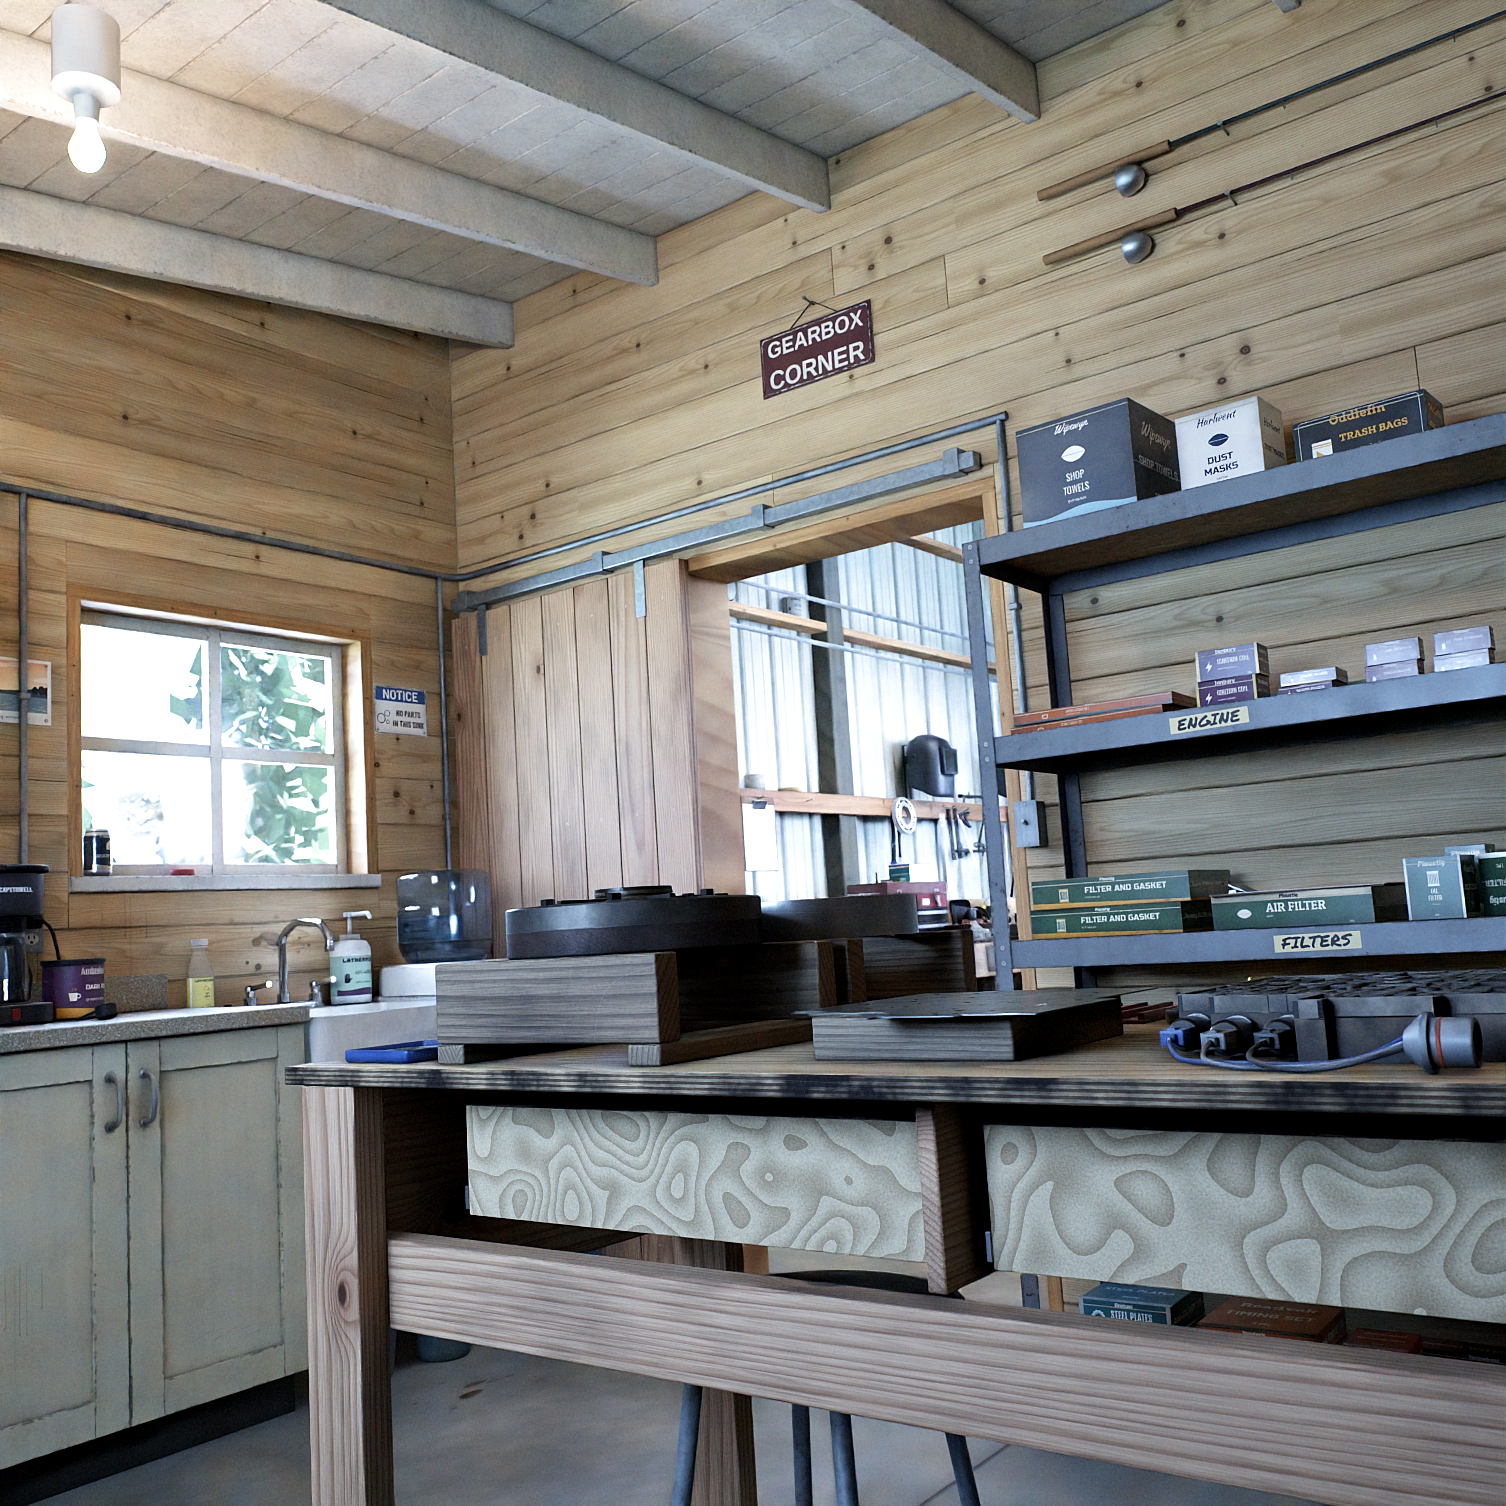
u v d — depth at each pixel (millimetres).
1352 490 2746
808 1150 1255
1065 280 3330
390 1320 1453
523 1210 1469
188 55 2828
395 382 4486
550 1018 1332
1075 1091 971
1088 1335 996
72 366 3641
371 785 4227
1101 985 3182
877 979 1757
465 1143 1621
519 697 4321
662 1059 1249
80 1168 2835
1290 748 2956
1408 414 2600
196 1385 2964
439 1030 1426
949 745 7178
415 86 3082
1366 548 2886
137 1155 2923
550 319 4398
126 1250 2881
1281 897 2648
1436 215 2838
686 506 4014
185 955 3694
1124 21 3264
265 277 3773
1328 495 2770
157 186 3361
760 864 6007
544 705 4253
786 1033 1396
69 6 2418
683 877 3884
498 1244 1406
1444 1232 941
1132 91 3253
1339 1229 982
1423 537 2821
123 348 3760
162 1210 2959
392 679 4337
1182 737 2690
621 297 4215
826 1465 2690
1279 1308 2768
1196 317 3131
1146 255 3210
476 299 4382
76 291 3674
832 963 1472
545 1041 1334
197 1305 2995
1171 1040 1038
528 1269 1336
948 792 7100
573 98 2978
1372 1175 970
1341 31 2972
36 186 3272
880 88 3414
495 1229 1641
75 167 3211
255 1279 3106
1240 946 2602
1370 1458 880
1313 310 2976
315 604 4146
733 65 3196
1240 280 3075
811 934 1560
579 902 1407
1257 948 2584
